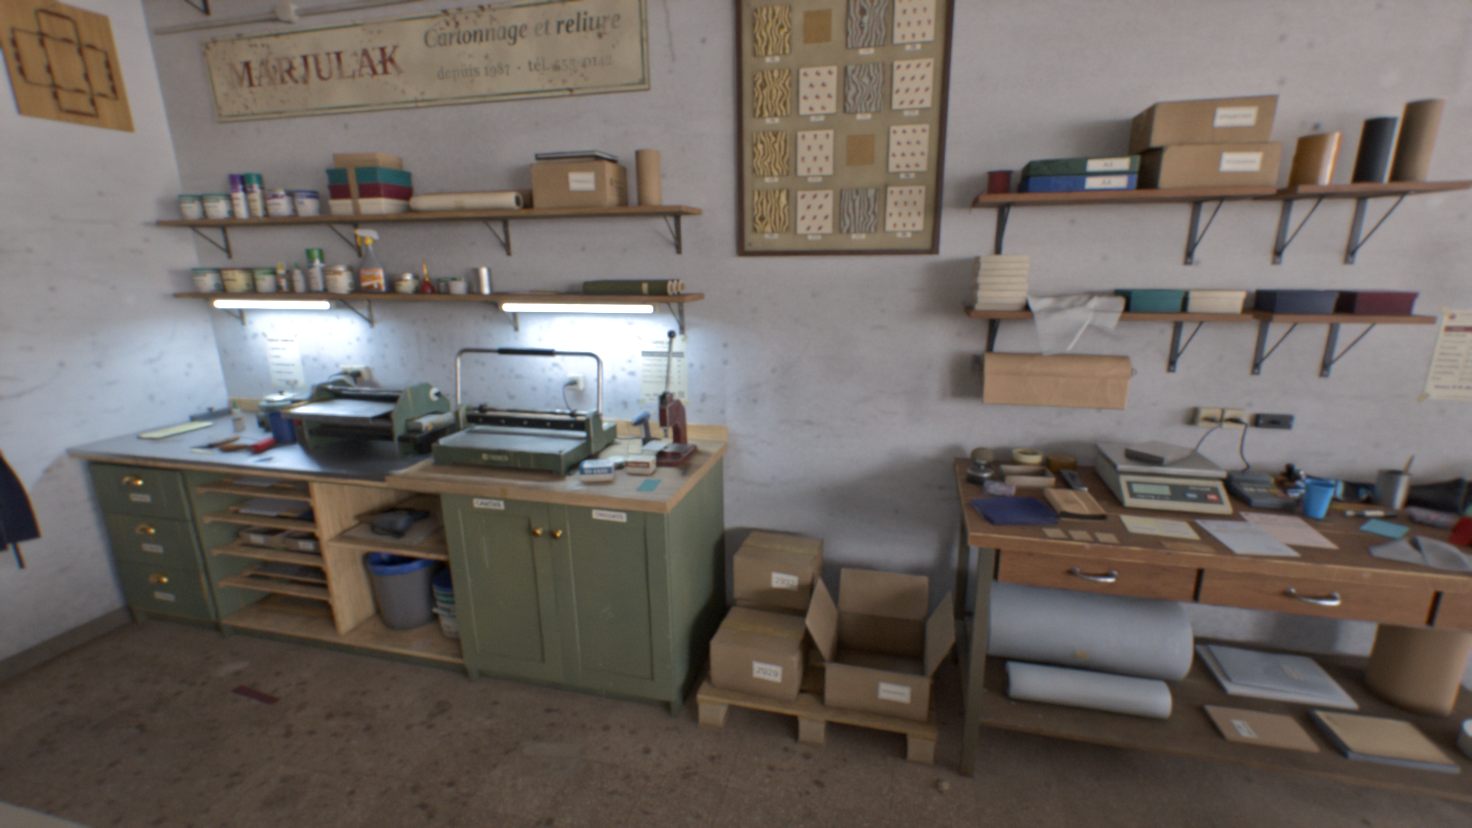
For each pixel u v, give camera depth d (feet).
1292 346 6.806
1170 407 7.240
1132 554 5.455
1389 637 6.462
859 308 7.820
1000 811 6.137
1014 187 7.084
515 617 7.588
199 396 10.305
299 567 9.239
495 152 8.488
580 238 8.490
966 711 6.363
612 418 9.035
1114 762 6.713
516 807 6.233
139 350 9.467
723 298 8.210
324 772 6.681
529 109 8.229
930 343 7.715
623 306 8.577
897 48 6.998
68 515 8.758
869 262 7.659
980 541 5.754
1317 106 6.263
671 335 7.678
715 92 7.616
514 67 8.081
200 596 8.856
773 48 7.289
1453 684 6.221
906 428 8.040
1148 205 6.814
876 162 7.332
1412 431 6.728
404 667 8.384
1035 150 6.947
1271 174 5.881
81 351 8.804
